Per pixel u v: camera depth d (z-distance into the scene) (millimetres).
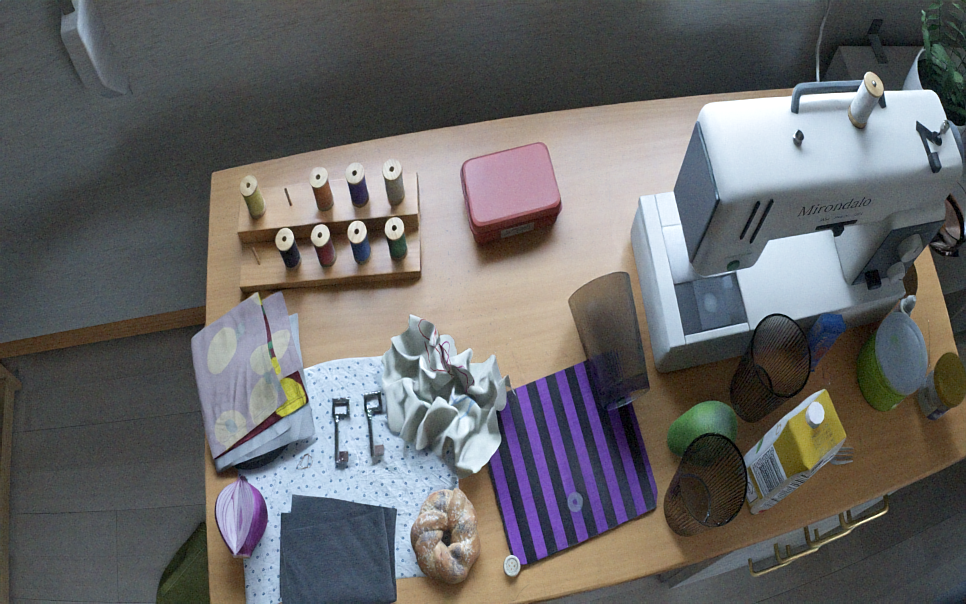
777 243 898
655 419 905
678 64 1287
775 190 682
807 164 691
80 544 1527
